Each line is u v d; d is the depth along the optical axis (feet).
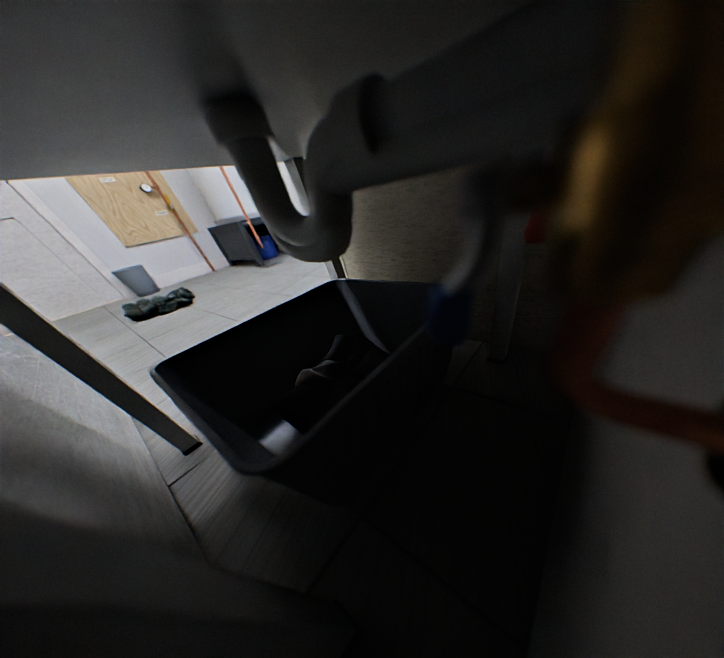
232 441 0.829
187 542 1.009
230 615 0.330
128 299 6.446
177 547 0.928
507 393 1.512
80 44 0.391
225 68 0.529
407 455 1.284
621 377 0.737
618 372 0.783
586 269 0.196
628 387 0.653
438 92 0.389
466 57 0.352
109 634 0.214
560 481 1.039
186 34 0.416
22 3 0.312
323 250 0.802
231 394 1.534
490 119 0.380
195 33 0.418
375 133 0.483
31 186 5.047
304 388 1.432
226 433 0.907
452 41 0.613
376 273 2.196
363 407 0.863
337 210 0.685
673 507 0.335
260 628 0.381
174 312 4.527
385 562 0.931
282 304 1.681
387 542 0.982
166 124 0.731
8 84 0.443
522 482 1.078
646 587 0.332
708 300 0.427
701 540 0.274
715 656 0.219
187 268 7.401
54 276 5.602
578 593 0.520
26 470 0.700
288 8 0.408
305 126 1.016
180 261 7.262
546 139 0.378
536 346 1.766
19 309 0.931
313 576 0.934
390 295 1.716
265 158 0.748
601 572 0.459
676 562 0.297
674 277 0.177
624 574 0.389
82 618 0.195
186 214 7.030
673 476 0.357
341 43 0.528
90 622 0.200
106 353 3.361
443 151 0.446
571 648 0.469
